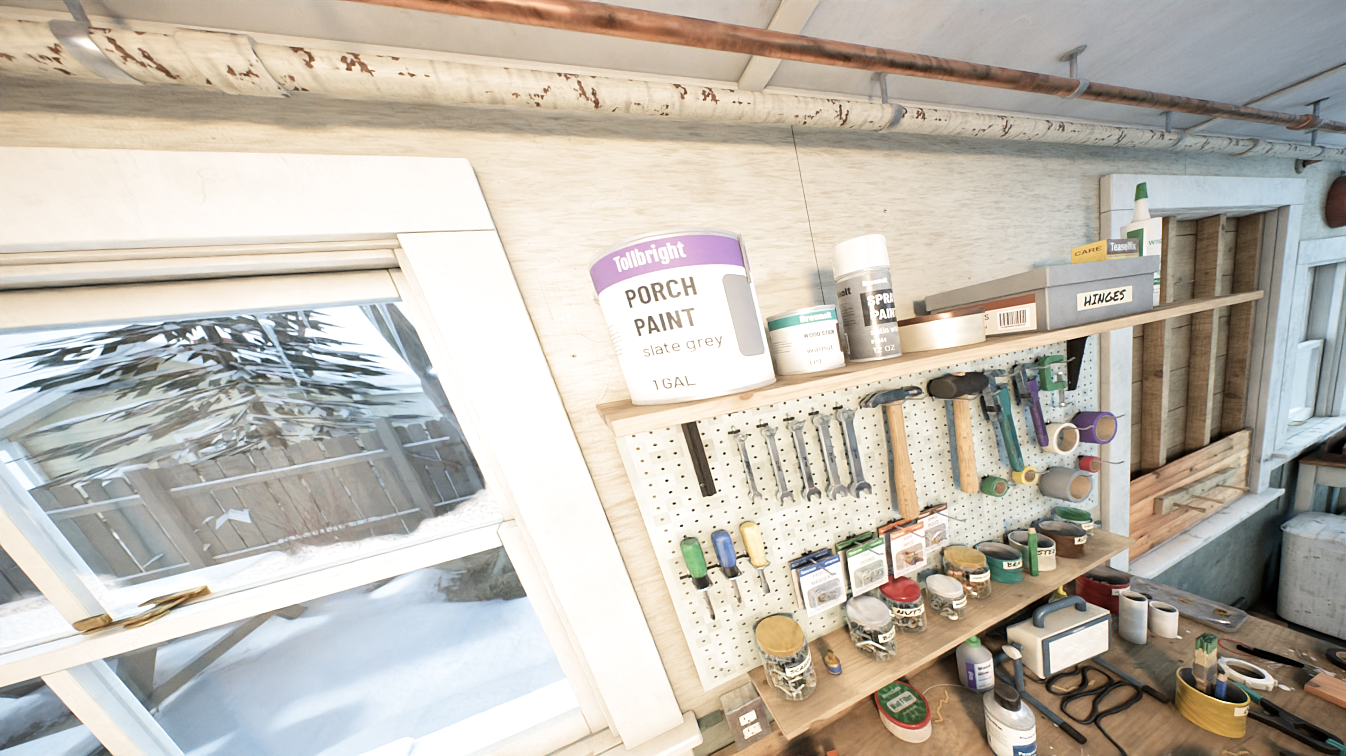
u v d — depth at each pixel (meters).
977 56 0.491
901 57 0.408
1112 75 0.582
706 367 0.314
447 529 0.531
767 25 0.392
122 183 0.308
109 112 0.314
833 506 0.630
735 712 0.599
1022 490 0.816
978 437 0.738
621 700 0.543
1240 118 0.699
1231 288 1.209
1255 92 0.713
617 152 0.456
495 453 0.438
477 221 0.398
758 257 0.541
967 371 0.699
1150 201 0.835
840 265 0.440
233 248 0.351
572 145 0.438
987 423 0.741
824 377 0.337
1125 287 0.517
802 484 0.600
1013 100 0.607
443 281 0.396
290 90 0.308
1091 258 0.614
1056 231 0.768
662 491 0.516
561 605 0.523
